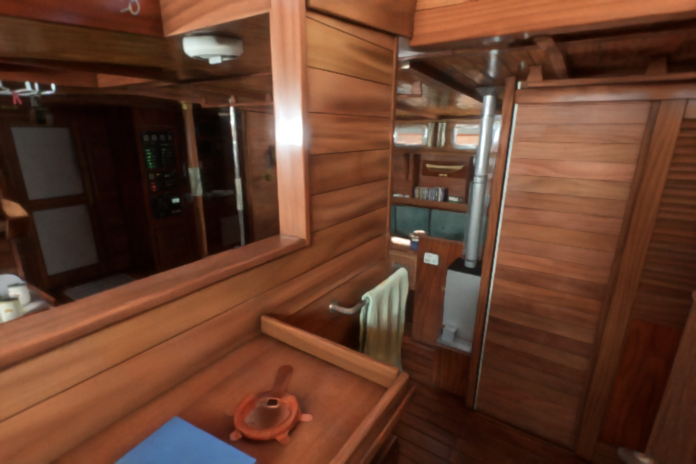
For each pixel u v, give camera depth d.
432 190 4.460
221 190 5.625
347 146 0.884
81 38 0.931
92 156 4.286
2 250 1.972
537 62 1.532
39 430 0.432
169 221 4.598
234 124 3.229
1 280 1.979
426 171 4.585
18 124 3.714
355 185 0.947
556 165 1.829
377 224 1.090
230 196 5.308
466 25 0.960
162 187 4.444
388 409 0.497
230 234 5.437
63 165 4.101
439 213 4.357
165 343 0.555
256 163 4.391
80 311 0.472
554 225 1.898
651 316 1.717
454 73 1.809
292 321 0.816
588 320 1.914
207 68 1.667
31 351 0.406
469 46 1.292
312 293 0.863
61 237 4.200
